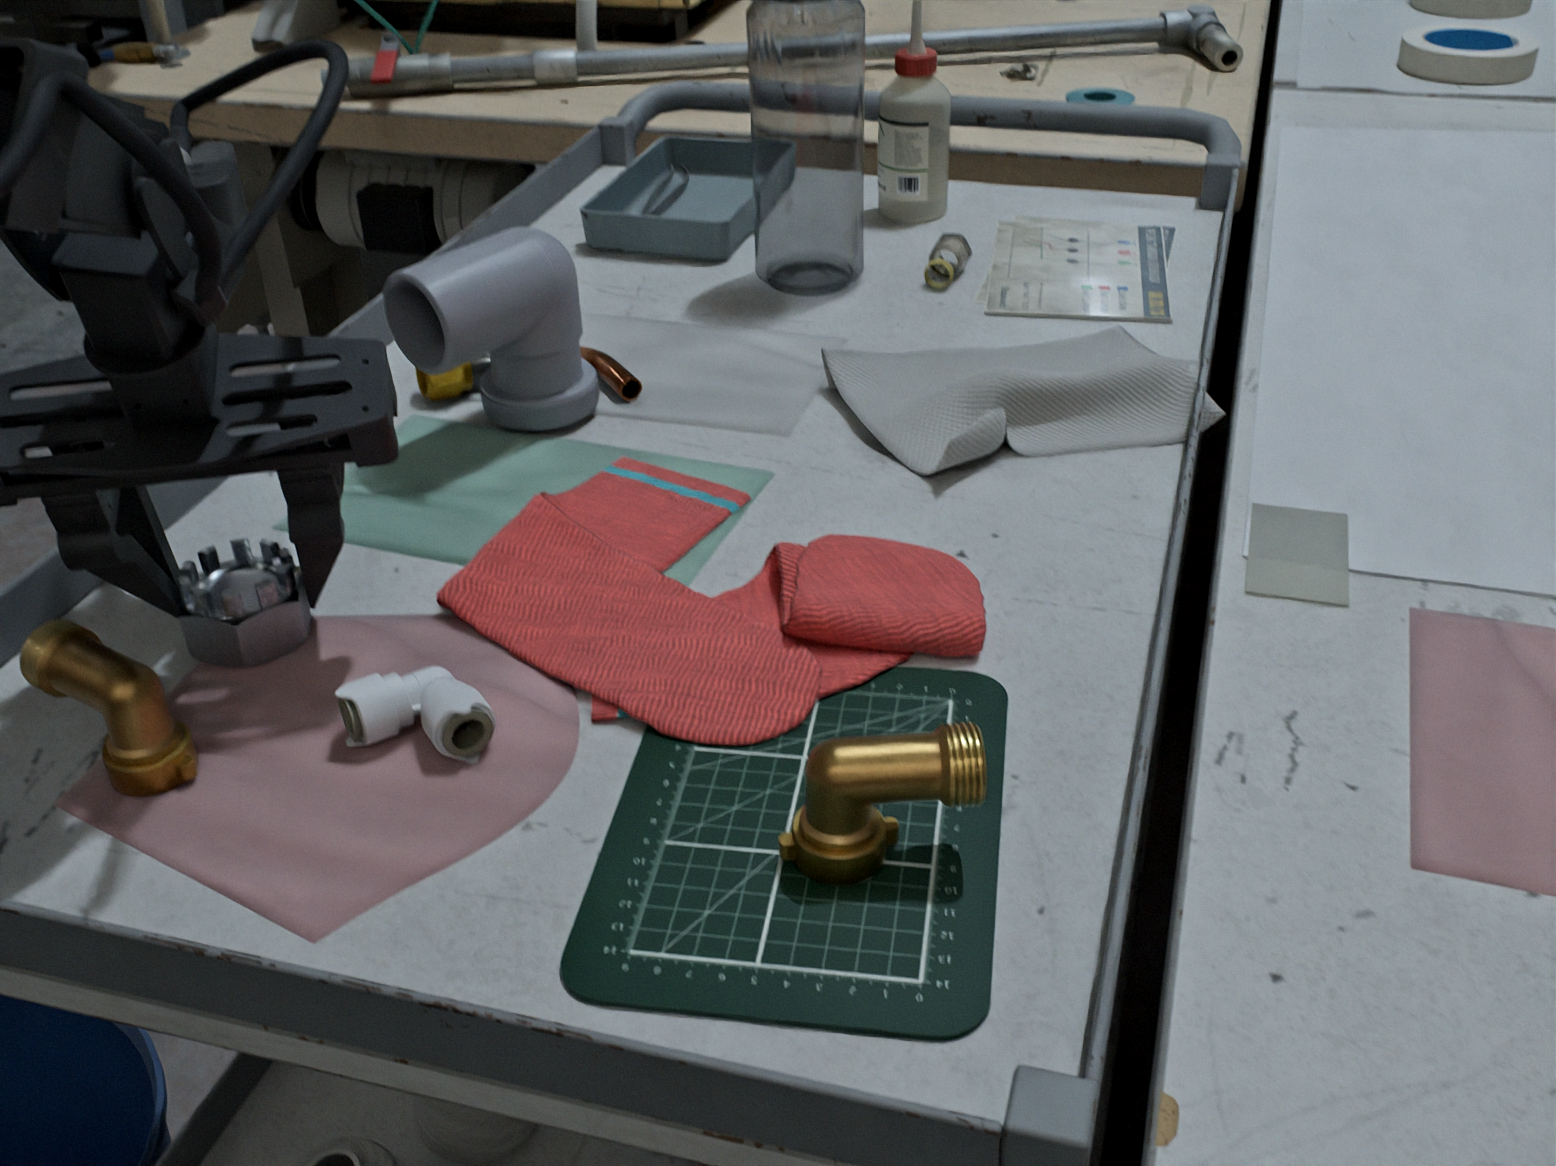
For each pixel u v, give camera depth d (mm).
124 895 512
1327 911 526
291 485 570
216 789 555
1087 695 589
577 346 776
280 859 524
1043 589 650
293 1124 827
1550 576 690
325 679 609
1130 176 1167
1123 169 1166
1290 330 917
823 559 639
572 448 765
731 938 485
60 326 2941
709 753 561
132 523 610
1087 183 1179
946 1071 443
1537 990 495
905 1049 450
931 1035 451
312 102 1341
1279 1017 488
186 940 456
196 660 623
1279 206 1092
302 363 797
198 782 558
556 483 736
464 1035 436
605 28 1516
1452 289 961
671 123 1263
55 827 541
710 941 484
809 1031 457
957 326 878
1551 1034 480
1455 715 611
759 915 493
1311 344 900
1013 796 541
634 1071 423
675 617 627
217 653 615
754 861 513
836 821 494
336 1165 686
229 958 450
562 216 1047
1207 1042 481
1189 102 1273
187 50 1498
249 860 524
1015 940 485
